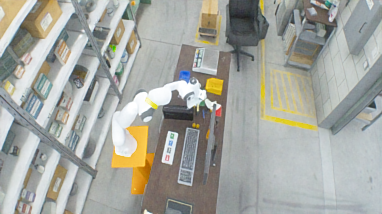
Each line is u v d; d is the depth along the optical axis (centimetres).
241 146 279.8
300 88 323.3
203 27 367.5
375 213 229.6
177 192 168.4
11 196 132.0
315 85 316.3
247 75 335.1
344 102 237.2
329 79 274.6
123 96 317.1
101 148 268.4
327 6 274.1
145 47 364.0
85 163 233.1
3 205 127.6
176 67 228.5
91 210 241.0
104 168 265.7
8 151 148.1
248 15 318.1
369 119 269.6
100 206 243.6
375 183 248.9
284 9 348.1
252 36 300.3
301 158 270.8
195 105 186.4
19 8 126.3
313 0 275.9
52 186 191.1
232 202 247.1
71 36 208.3
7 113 127.2
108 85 267.2
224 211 242.4
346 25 225.5
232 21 316.4
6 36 115.3
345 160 267.2
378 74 189.7
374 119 260.7
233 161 270.4
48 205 188.0
